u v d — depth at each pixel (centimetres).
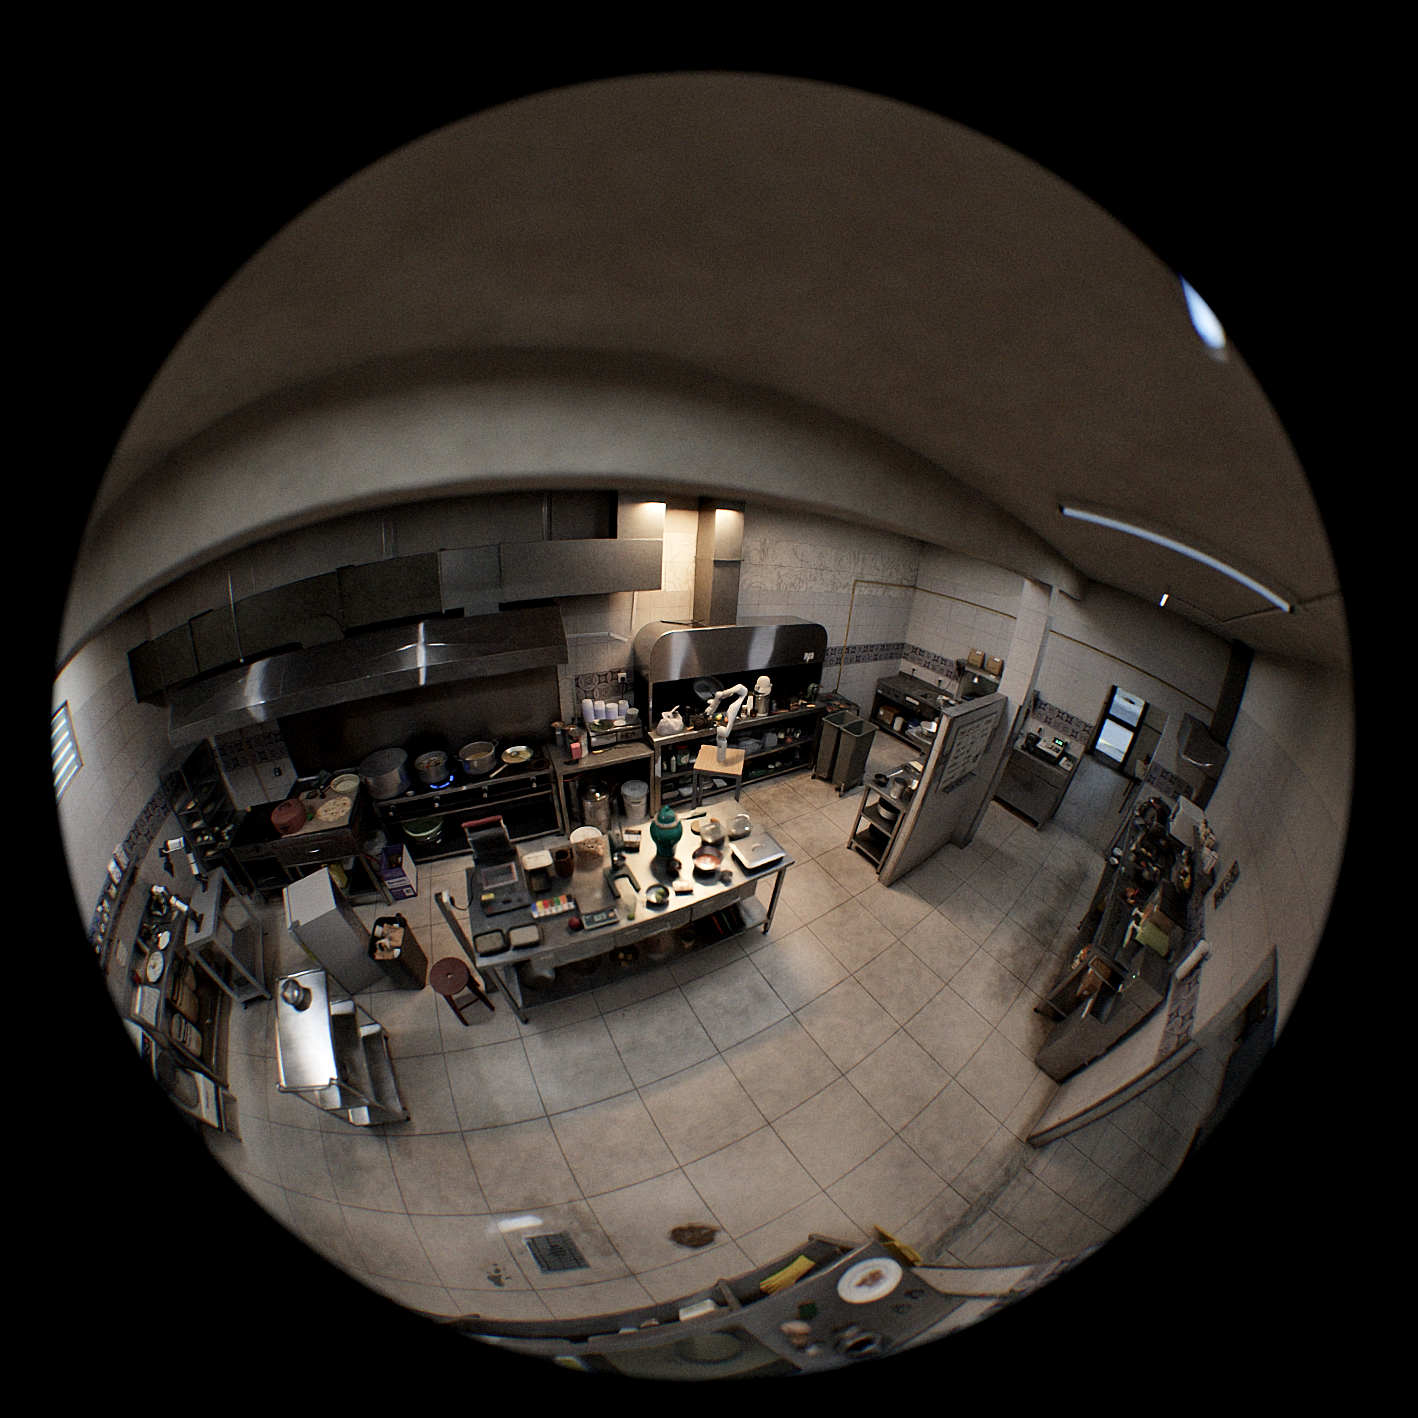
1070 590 295.0
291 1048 79.4
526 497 289.5
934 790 302.9
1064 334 22.1
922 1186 102.2
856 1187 113.6
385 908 265.5
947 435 92.3
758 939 295.7
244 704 165.1
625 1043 209.6
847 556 489.0
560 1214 93.3
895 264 25.1
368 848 279.4
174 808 130.3
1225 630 133.1
